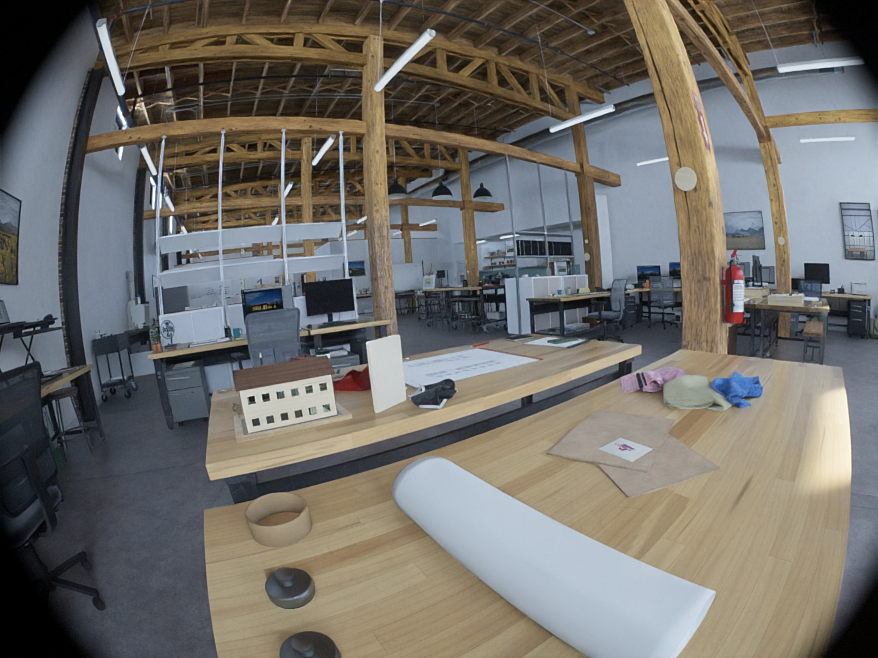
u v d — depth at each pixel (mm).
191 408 2976
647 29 1493
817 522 300
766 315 3150
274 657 252
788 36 3429
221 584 352
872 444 1200
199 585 1051
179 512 1567
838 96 3115
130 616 720
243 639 267
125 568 980
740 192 5874
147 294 7505
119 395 4030
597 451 698
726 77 2722
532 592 301
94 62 2218
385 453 1063
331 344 4429
